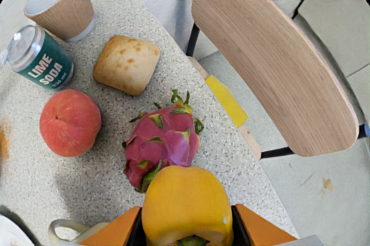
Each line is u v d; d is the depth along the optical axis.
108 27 0.279
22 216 0.237
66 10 0.191
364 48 0.647
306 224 0.948
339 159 1.000
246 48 0.328
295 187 0.977
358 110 0.980
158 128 0.183
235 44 0.347
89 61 0.271
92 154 0.254
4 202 0.238
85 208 0.245
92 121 0.209
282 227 0.245
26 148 0.252
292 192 0.973
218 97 0.560
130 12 0.283
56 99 0.190
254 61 0.332
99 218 0.243
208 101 0.265
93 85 0.266
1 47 0.244
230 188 0.252
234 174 0.254
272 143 1.005
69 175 0.250
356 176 0.986
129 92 0.244
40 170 0.249
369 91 0.762
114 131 0.259
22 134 0.255
